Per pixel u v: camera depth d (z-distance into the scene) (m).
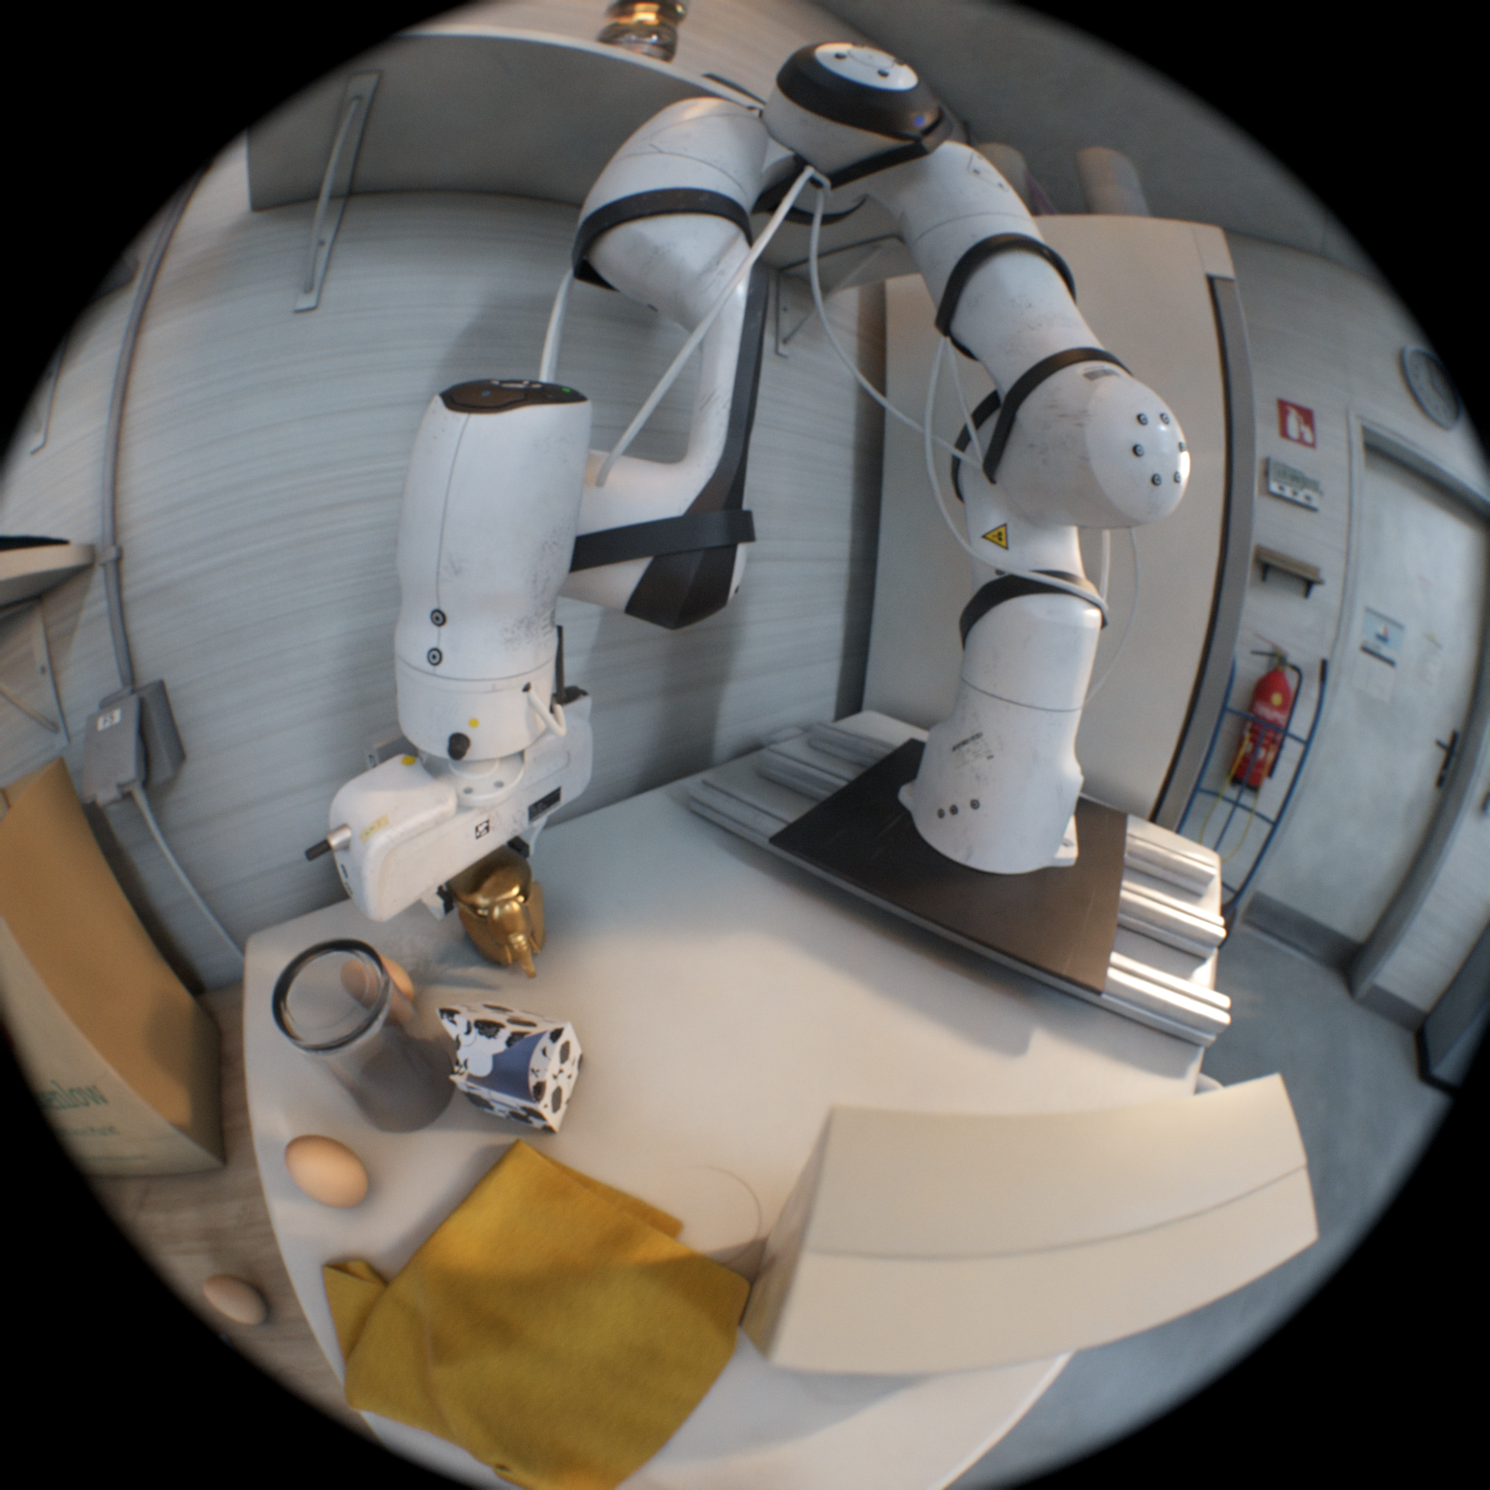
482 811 0.276
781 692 0.799
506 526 0.168
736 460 0.247
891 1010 0.295
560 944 0.339
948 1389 0.060
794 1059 0.263
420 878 0.241
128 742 0.163
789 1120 0.224
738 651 0.707
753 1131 0.217
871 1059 0.260
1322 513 0.652
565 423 0.163
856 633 0.884
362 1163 0.147
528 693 0.226
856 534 0.793
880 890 0.357
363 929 0.315
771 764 0.574
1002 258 0.186
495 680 0.206
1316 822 0.965
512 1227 0.143
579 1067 0.245
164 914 0.243
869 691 0.859
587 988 0.305
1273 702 0.903
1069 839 0.394
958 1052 0.259
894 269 0.442
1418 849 0.511
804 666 0.816
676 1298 0.122
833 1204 0.058
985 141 0.548
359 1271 0.082
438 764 0.259
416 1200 0.140
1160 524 0.425
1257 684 0.970
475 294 0.294
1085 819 0.441
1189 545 0.403
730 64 0.208
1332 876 0.896
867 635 0.910
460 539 0.162
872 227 0.345
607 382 0.433
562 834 0.468
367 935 0.310
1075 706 0.327
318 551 0.310
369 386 0.277
